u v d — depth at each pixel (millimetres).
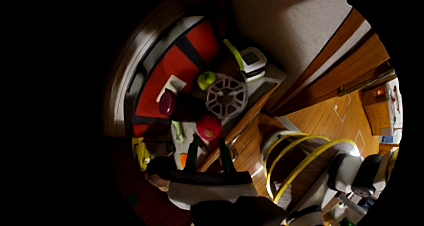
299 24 115
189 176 83
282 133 964
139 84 193
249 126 1185
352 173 134
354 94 1139
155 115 199
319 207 180
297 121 1163
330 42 99
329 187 196
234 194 82
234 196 80
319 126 1139
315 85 245
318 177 254
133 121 112
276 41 214
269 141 966
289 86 388
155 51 177
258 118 1189
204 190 74
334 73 152
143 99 128
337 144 266
